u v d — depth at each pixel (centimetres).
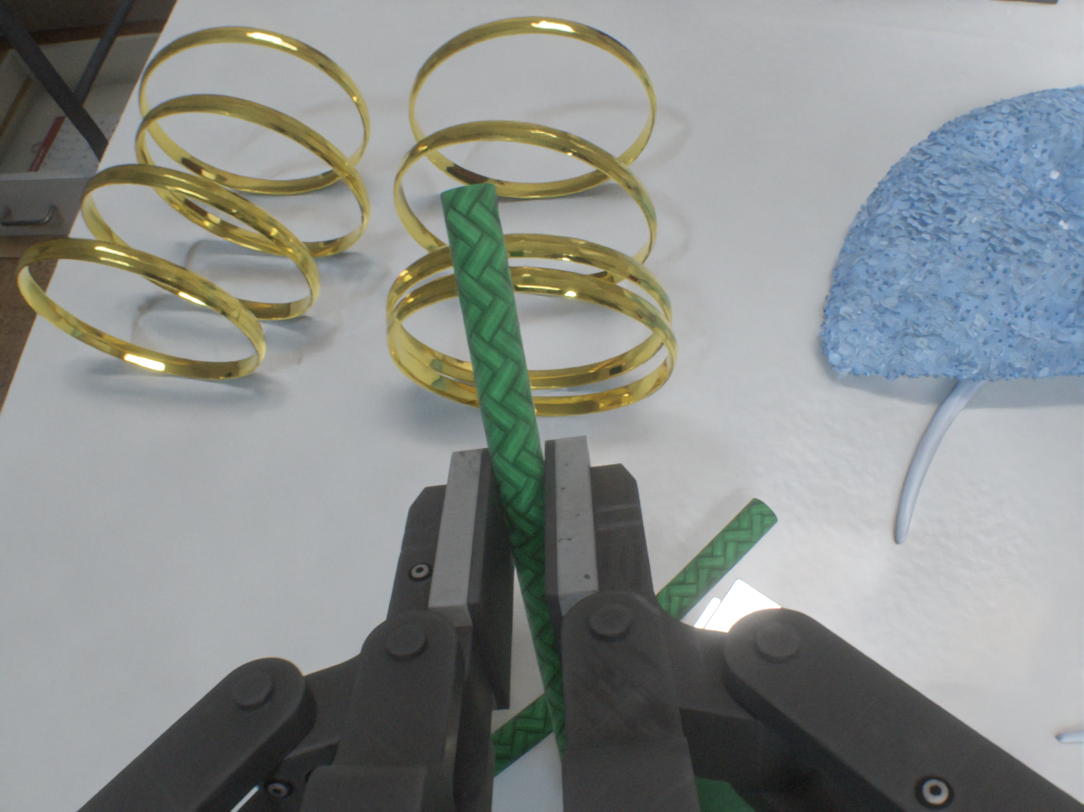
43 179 112.4
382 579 19.5
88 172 111.8
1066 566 18.2
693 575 18.2
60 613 19.7
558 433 20.6
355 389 21.6
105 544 20.4
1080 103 22.1
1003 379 20.2
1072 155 20.2
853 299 20.2
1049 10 25.4
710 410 20.6
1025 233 18.7
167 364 22.0
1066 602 17.9
